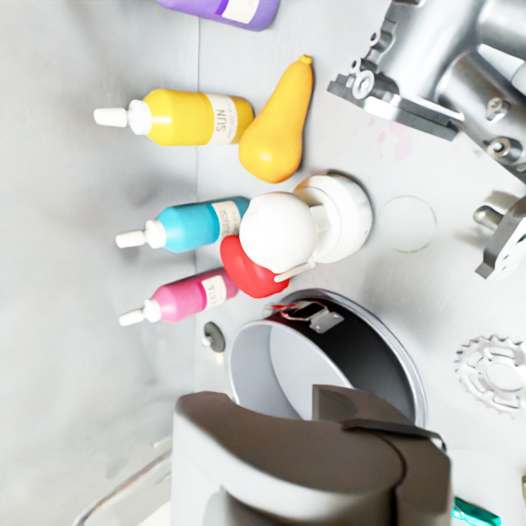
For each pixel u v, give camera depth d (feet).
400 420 0.402
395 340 1.059
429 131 0.690
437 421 1.037
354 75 0.695
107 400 1.877
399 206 0.950
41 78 1.091
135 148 1.399
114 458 2.123
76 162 1.266
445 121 0.701
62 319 1.490
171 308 1.397
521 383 0.837
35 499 1.812
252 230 0.831
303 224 0.809
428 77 0.623
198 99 1.109
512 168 0.602
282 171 1.051
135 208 1.512
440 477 0.286
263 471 0.290
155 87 1.353
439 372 0.990
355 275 1.121
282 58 1.113
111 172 1.372
